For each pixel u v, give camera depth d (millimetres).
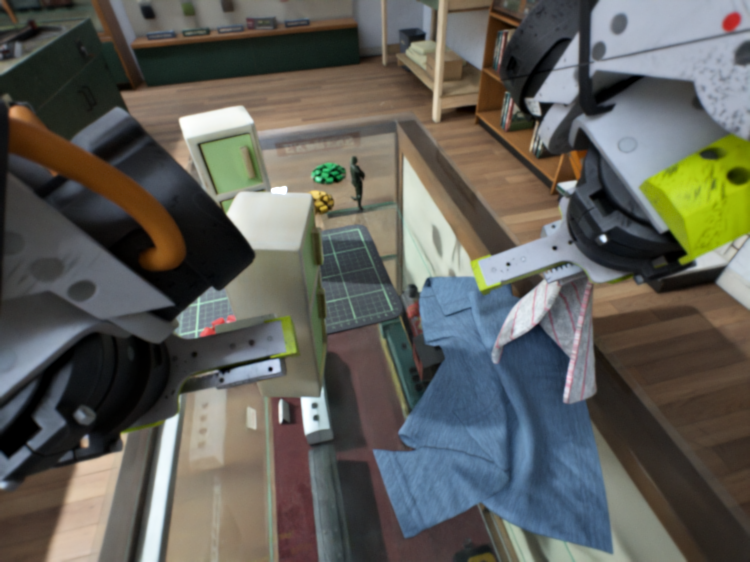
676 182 135
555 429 393
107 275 107
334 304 529
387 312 515
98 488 1289
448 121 3354
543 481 357
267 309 330
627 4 128
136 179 117
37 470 118
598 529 329
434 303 523
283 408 1111
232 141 455
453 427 395
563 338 431
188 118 470
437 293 531
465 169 2738
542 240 256
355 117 3498
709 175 132
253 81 4370
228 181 483
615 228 163
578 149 191
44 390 116
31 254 92
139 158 119
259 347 216
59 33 2685
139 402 170
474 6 2819
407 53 4063
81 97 2686
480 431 388
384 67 4557
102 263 104
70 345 115
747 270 1718
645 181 144
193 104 3908
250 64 4431
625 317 1724
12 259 90
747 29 104
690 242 139
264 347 217
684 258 148
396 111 3563
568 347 427
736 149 131
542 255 255
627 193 156
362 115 3525
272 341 218
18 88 2067
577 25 158
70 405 123
